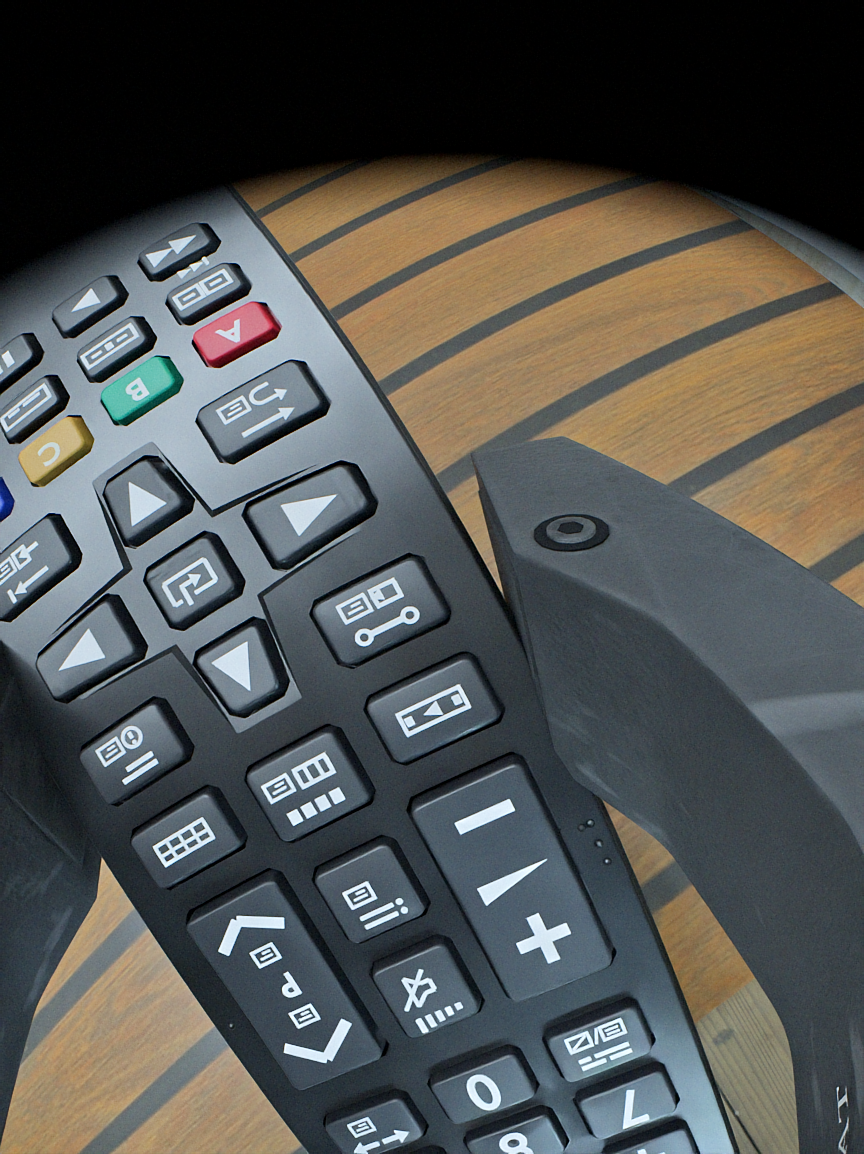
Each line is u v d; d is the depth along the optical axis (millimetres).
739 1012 867
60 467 54
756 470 148
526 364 148
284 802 72
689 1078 88
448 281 142
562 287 139
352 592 62
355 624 63
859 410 138
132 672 66
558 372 147
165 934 81
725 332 137
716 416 145
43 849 70
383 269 142
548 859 74
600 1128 91
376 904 77
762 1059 875
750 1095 885
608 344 143
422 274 142
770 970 57
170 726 68
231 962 81
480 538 162
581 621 51
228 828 73
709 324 137
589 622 50
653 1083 87
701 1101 90
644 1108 89
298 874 77
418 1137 92
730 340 138
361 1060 86
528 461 55
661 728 54
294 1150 200
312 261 142
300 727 70
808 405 140
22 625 63
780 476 147
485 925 78
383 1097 91
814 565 152
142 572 62
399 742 69
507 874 75
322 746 69
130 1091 203
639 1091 88
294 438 54
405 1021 84
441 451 157
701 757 50
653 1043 86
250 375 51
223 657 65
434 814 72
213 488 57
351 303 147
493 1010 85
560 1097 90
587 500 51
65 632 65
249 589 63
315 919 80
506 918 78
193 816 73
